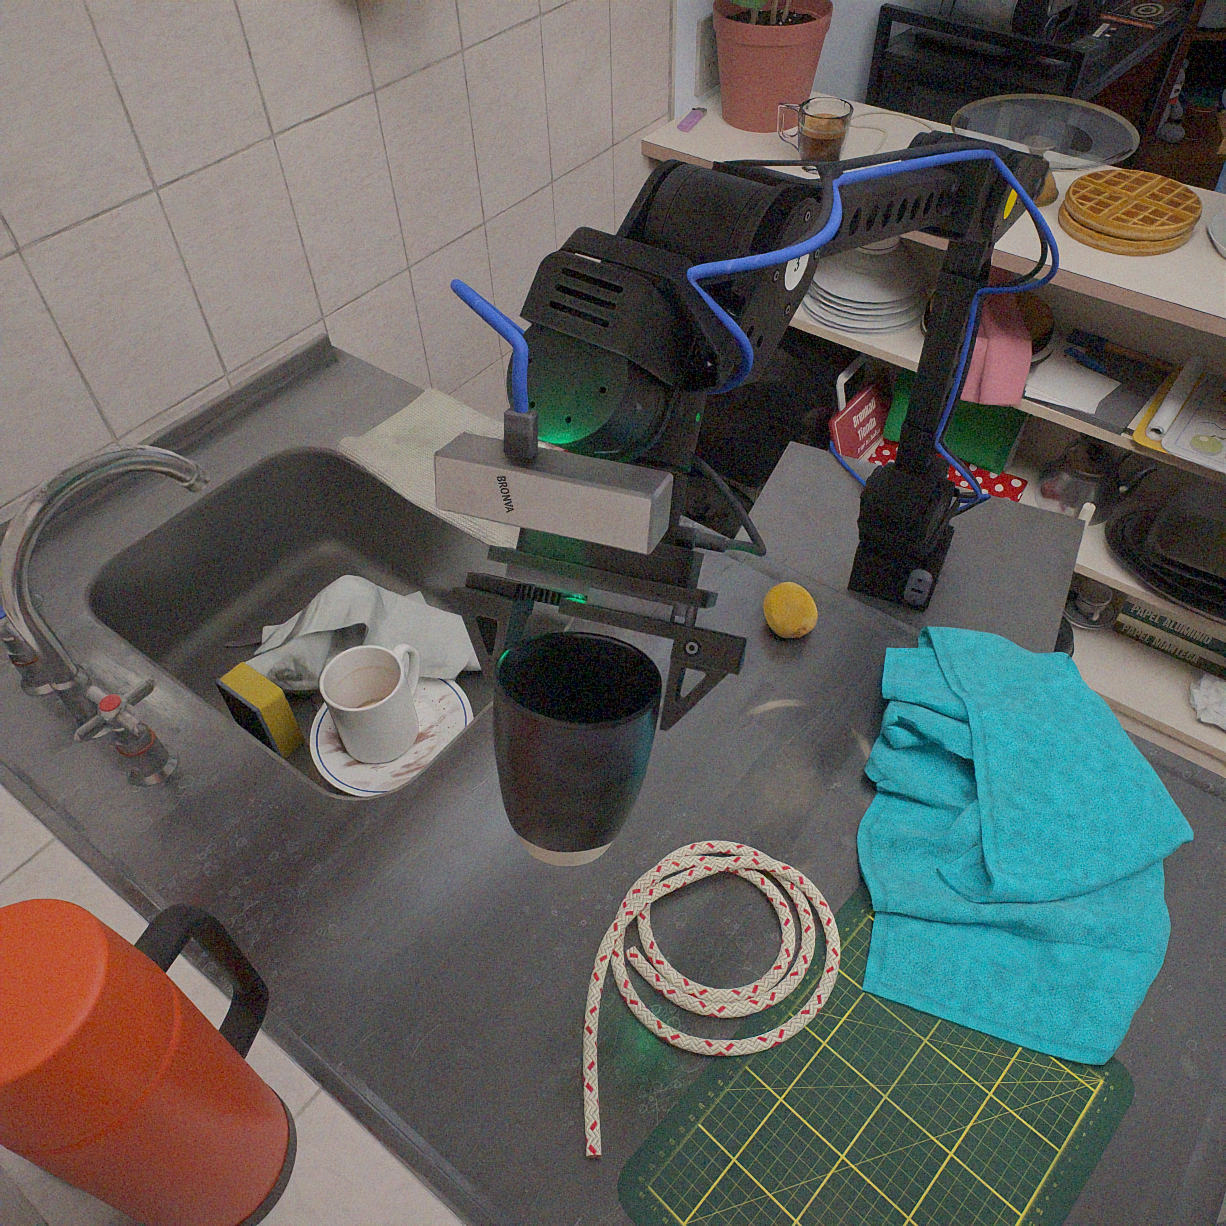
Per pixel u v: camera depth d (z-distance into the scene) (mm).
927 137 751
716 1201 635
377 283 1321
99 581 1028
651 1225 628
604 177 1610
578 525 374
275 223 1155
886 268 1665
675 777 848
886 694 856
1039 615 1182
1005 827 770
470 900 778
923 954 735
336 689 979
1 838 778
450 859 802
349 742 968
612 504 364
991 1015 705
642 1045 703
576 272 425
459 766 860
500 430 1150
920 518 1063
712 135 1648
